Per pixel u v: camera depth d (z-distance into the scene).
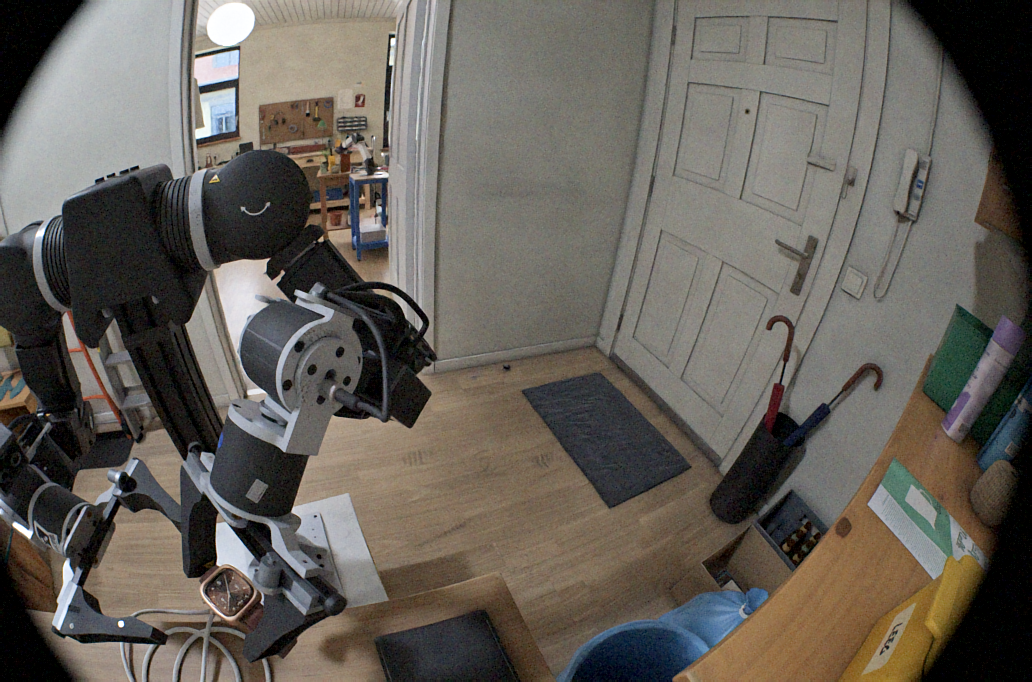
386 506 1.322
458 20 1.127
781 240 1.142
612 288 2.177
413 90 1.367
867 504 0.237
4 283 0.144
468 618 0.296
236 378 1.620
